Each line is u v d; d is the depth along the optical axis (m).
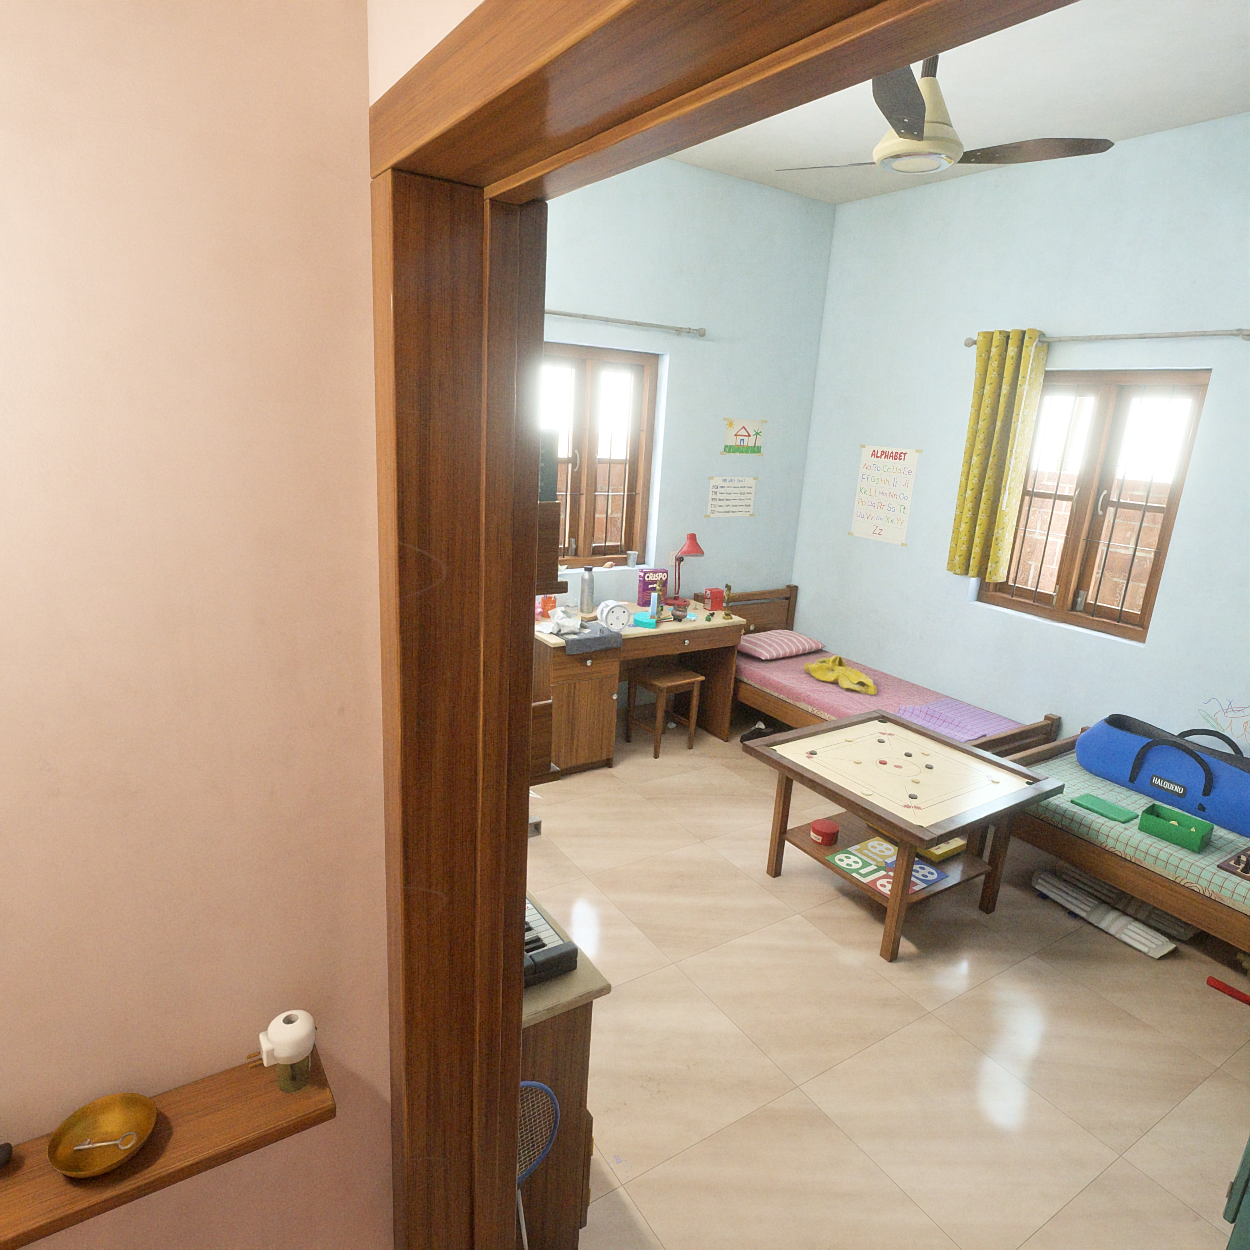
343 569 0.912
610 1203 1.916
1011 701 4.134
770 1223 1.892
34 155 0.680
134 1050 0.923
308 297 0.821
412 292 0.788
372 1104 1.126
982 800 2.874
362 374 0.869
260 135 0.764
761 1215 1.910
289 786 0.943
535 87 0.539
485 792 0.971
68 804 0.821
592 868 3.303
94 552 0.777
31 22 0.659
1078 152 2.413
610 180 3.953
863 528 4.825
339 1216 1.144
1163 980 2.836
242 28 0.735
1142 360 3.471
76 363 0.732
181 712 0.857
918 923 3.074
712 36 0.451
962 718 3.978
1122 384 3.648
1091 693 3.790
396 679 0.887
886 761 3.136
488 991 1.054
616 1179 1.976
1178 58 2.690
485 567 0.894
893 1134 2.151
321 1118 0.944
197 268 0.764
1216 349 3.241
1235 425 3.212
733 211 4.386
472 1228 1.159
